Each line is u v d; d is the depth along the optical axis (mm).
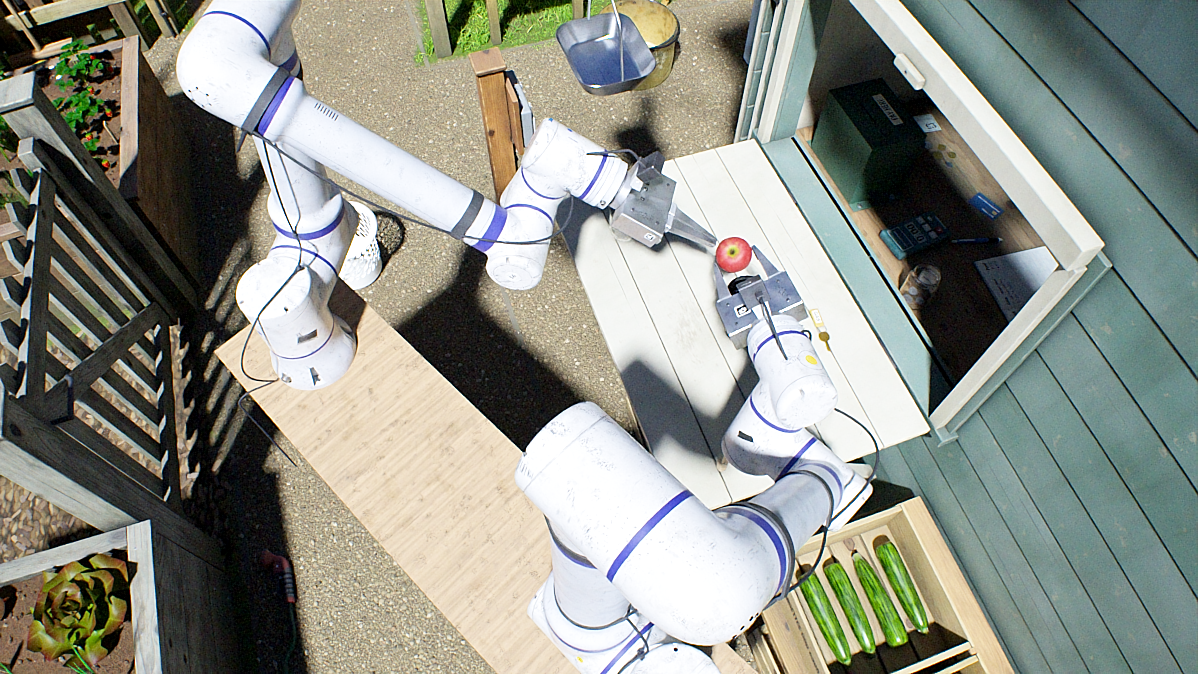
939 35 1266
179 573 2063
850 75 2029
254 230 3138
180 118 3334
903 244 1902
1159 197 944
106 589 1809
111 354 2225
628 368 1651
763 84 1953
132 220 2512
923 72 1249
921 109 2183
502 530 1592
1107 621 1250
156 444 2415
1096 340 1123
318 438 1702
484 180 3250
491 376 2776
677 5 3834
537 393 2738
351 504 1624
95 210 2367
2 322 1733
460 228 1309
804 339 1225
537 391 2742
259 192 3243
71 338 2053
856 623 1559
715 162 1947
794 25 1662
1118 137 980
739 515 801
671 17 3432
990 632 1583
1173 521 1060
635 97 3492
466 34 3742
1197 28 822
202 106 1124
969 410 1470
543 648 1471
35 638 1766
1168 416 1025
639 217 1363
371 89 3553
